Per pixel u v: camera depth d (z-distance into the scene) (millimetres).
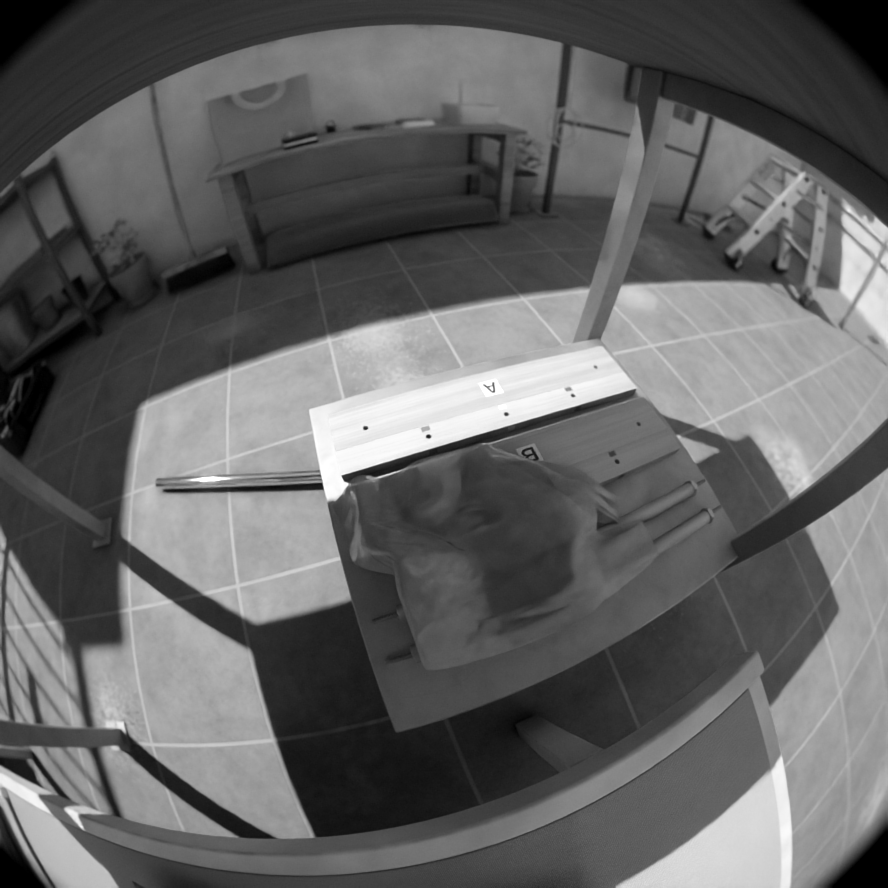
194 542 638
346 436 507
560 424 515
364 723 476
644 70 230
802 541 596
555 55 916
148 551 620
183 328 1035
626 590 400
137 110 605
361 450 494
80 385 928
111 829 110
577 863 150
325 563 626
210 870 123
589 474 470
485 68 972
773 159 901
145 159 818
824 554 566
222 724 450
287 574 613
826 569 543
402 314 1001
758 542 368
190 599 574
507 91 1094
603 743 438
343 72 867
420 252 1215
